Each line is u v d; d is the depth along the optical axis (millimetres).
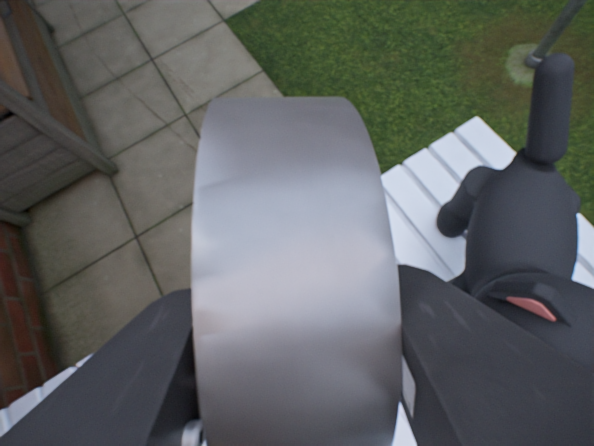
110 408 58
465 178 357
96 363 69
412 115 1407
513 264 274
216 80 1598
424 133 1369
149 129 1537
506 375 57
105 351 72
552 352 60
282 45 1632
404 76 1484
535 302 182
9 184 1240
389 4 1650
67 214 1422
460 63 1475
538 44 1465
